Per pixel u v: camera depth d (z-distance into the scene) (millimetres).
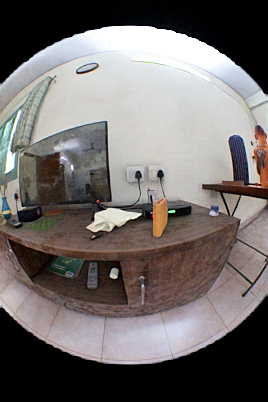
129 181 597
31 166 419
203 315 144
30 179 429
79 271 380
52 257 442
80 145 426
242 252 420
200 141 609
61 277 310
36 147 406
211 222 243
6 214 308
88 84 500
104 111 560
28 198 442
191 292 227
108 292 274
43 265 339
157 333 130
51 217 422
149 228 282
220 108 554
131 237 240
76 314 226
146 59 405
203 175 643
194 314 179
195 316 163
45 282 240
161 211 228
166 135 600
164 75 499
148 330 159
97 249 191
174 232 237
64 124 555
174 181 640
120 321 229
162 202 238
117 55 398
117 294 266
